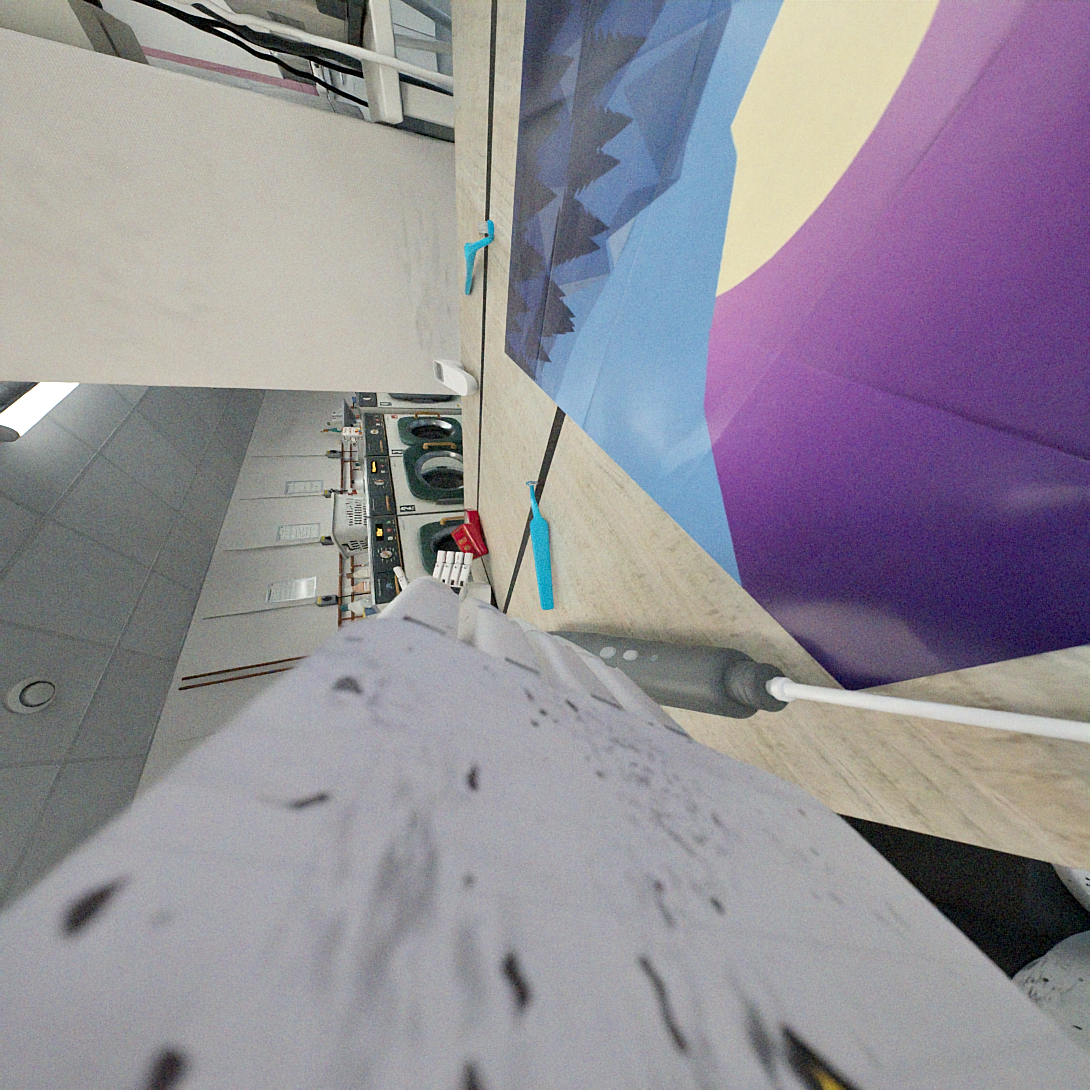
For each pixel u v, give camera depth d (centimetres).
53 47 35.9
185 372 65.6
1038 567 6.4
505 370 35.2
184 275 53.7
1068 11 5.2
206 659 204.7
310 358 68.8
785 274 9.4
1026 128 5.7
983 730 7.6
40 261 48.8
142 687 175.8
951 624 7.7
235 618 224.2
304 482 321.0
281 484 314.6
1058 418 5.9
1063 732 6.1
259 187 47.7
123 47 44.1
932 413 7.3
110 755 153.6
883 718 9.3
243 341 63.4
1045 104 5.5
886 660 9.0
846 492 9.1
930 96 6.5
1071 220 5.4
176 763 170.4
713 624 14.6
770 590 11.7
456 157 36.6
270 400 406.8
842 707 10.3
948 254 6.7
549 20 16.9
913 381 7.5
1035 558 6.4
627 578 20.6
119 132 41.3
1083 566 6.0
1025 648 6.7
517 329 29.5
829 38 7.7
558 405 24.7
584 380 20.6
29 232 46.2
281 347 65.8
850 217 7.9
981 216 6.2
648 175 13.1
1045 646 6.5
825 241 8.4
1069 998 8.8
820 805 5.0
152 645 186.8
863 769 10.1
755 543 11.9
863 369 8.2
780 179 9.1
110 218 46.9
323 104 70.2
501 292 31.6
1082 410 5.7
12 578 131.7
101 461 179.5
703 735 16.7
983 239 6.3
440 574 67.5
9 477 137.5
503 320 32.7
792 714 11.9
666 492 15.7
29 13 36.6
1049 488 6.1
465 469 78.4
